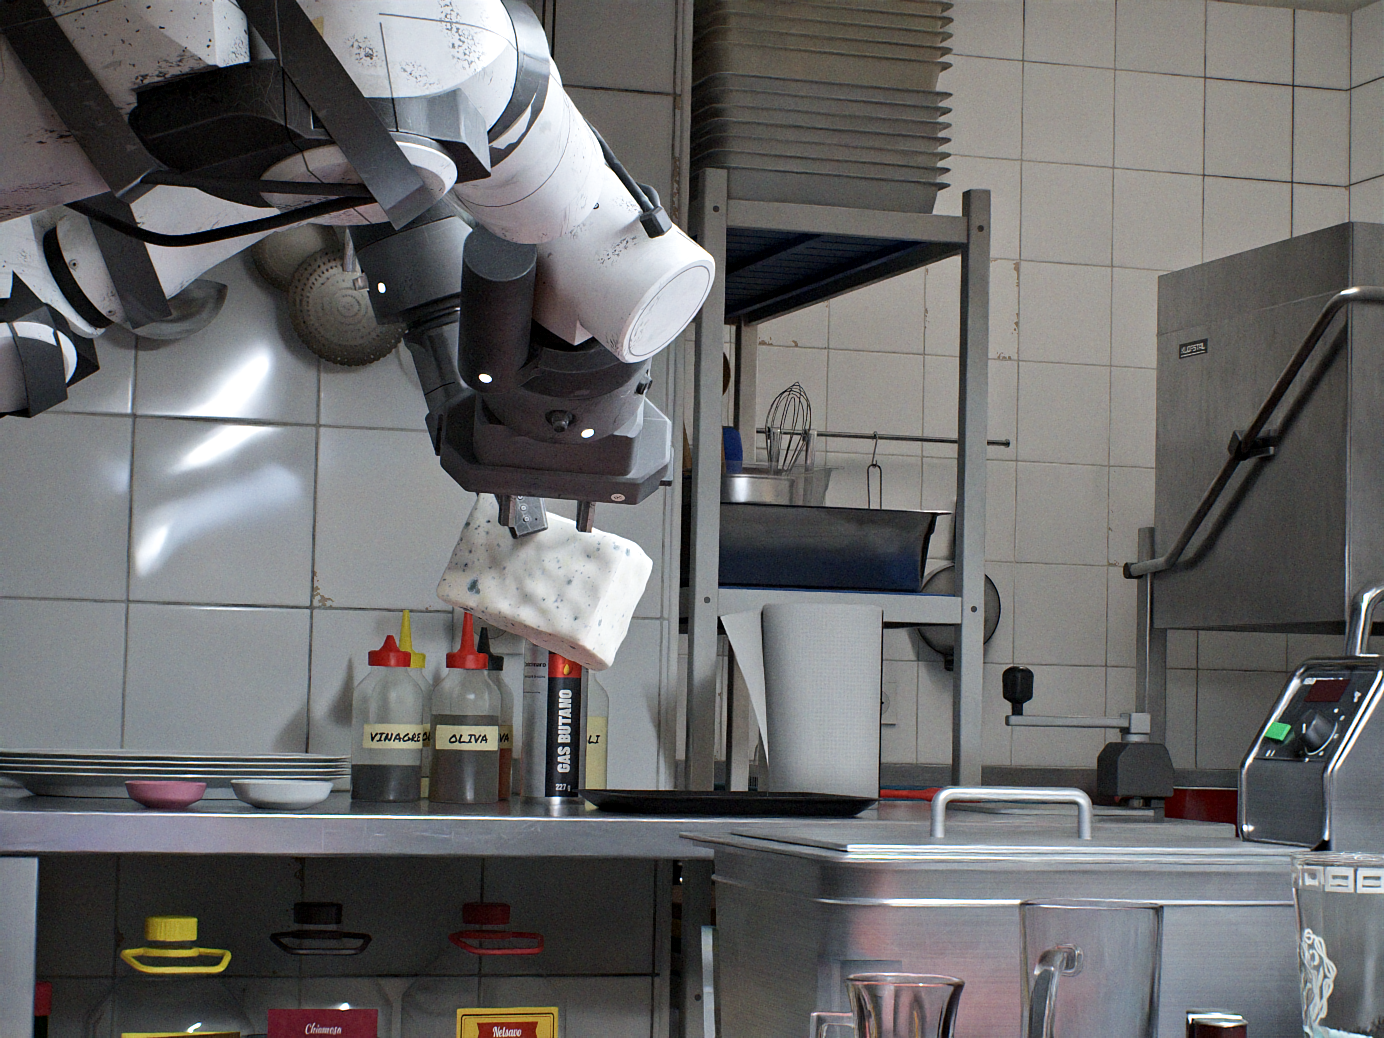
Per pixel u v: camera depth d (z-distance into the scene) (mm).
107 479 3369
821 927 1955
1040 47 6255
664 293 1426
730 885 2130
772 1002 2043
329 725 3427
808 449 5969
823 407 6073
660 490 3557
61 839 2716
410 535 3466
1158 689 5583
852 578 3684
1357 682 2167
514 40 1246
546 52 1266
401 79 1187
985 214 3676
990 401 6180
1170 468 5534
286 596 3421
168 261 1755
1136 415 6275
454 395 1693
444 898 3456
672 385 3568
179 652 3382
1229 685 6305
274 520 3421
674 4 3594
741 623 3214
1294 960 2014
